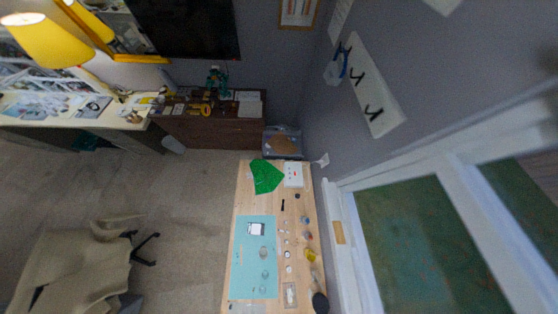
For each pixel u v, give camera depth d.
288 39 1.002
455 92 0.259
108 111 1.306
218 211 1.598
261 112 1.217
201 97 1.281
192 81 1.347
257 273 0.765
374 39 0.463
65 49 0.899
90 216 1.541
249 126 1.309
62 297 0.694
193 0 0.783
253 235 0.848
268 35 0.982
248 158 1.923
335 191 0.753
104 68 1.241
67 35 0.911
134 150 1.752
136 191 1.679
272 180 1.012
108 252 0.906
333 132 0.732
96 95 1.381
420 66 0.320
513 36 0.199
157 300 1.243
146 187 1.704
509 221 0.243
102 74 1.297
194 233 1.491
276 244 0.831
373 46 0.467
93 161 1.845
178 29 0.911
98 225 0.944
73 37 0.944
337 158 0.683
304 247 0.828
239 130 1.377
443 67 0.278
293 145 1.262
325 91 0.849
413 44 0.337
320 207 0.876
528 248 0.225
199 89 1.364
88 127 1.238
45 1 0.843
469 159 0.287
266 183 0.992
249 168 1.054
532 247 0.226
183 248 1.426
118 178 1.747
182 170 1.818
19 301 0.590
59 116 1.260
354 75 0.541
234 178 1.785
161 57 1.082
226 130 1.383
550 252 1.488
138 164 1.841
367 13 0.500
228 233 1.499
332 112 0.749
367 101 0.466
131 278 1.308
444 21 0.278
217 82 1.351
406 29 0.355
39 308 0.624
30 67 1.061
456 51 0.259
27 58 1.068
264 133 1.306
